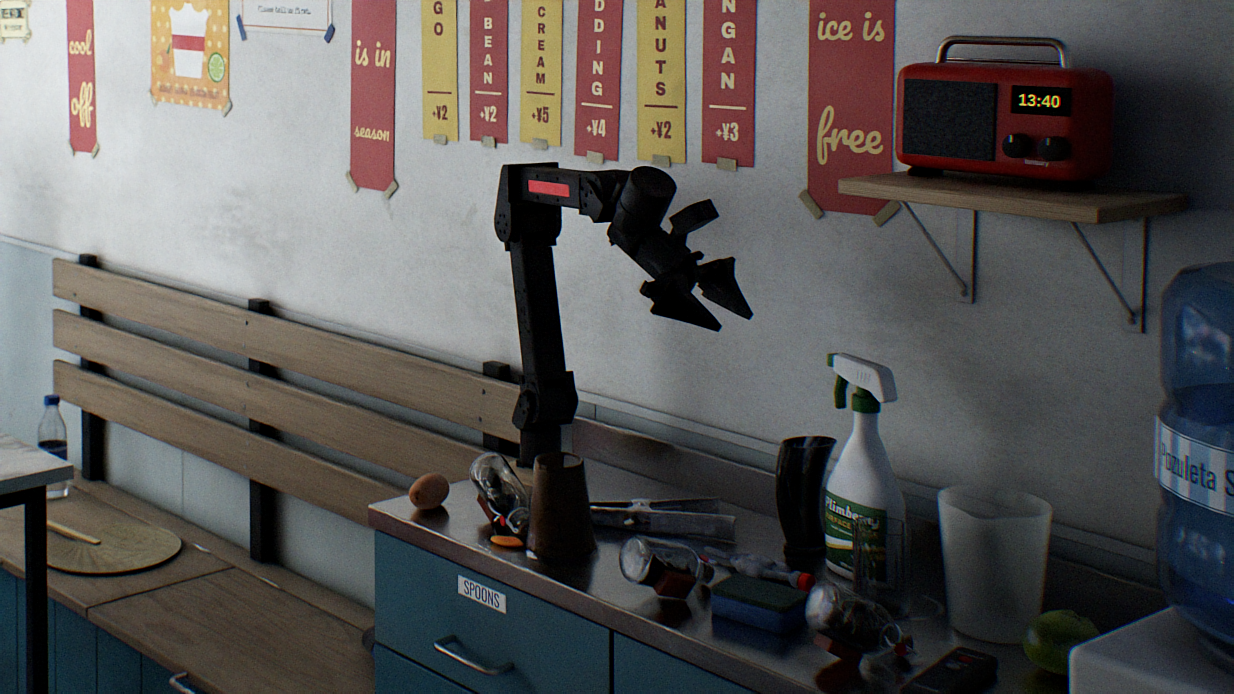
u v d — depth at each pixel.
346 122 3.045
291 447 3.163
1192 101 1.861
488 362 2.732
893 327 2.165
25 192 4.075
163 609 3.059
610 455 2.538
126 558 3.306
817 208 2.240
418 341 2.919
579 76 2.571
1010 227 2.031
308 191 3.151
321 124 3.106
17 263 4.125
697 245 2.409
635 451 2.497
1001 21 2.024
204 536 3.445
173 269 3.553
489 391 2.696
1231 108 1.831
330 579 3.164
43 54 3.958
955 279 2.069
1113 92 1.887
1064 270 1.983
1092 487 1.977
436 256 2.867
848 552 2.072
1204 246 1.861
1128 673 1.626
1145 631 1.710
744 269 2.345
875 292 2.182
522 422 2.443
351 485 3.005
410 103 2.897
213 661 2.831
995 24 2.030
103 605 3.081
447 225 2.839
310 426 3.094
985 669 1.796
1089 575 1.963
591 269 2.578
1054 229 1.989
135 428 3.606
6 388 4.212
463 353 2.827
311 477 3.101
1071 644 1.790
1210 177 1.851
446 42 2.811
